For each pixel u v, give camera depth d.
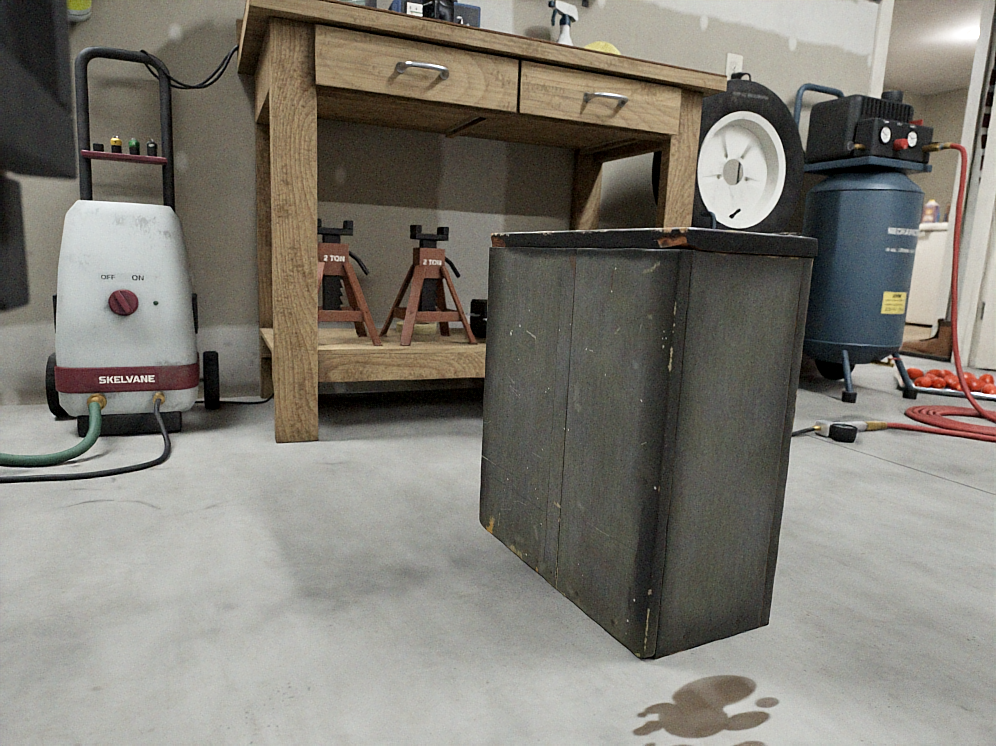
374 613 0.782
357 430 1.583
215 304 1.816
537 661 0.702
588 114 1.579
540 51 1.485
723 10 2.288
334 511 1.083
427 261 1.665
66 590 0.802
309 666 0.676
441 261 1.682
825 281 2.250
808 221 2.317
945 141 6.195
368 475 1.266
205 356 1.679
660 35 2.209
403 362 1.566
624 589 0.730
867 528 1.112
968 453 1.622
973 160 3.476
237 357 1.863
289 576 0.861
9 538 0.934
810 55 2.470
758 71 2.390
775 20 2.381
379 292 1.989
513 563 0.926
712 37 2.290
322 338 1.672
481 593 0.839
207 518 1.033
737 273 0.671
